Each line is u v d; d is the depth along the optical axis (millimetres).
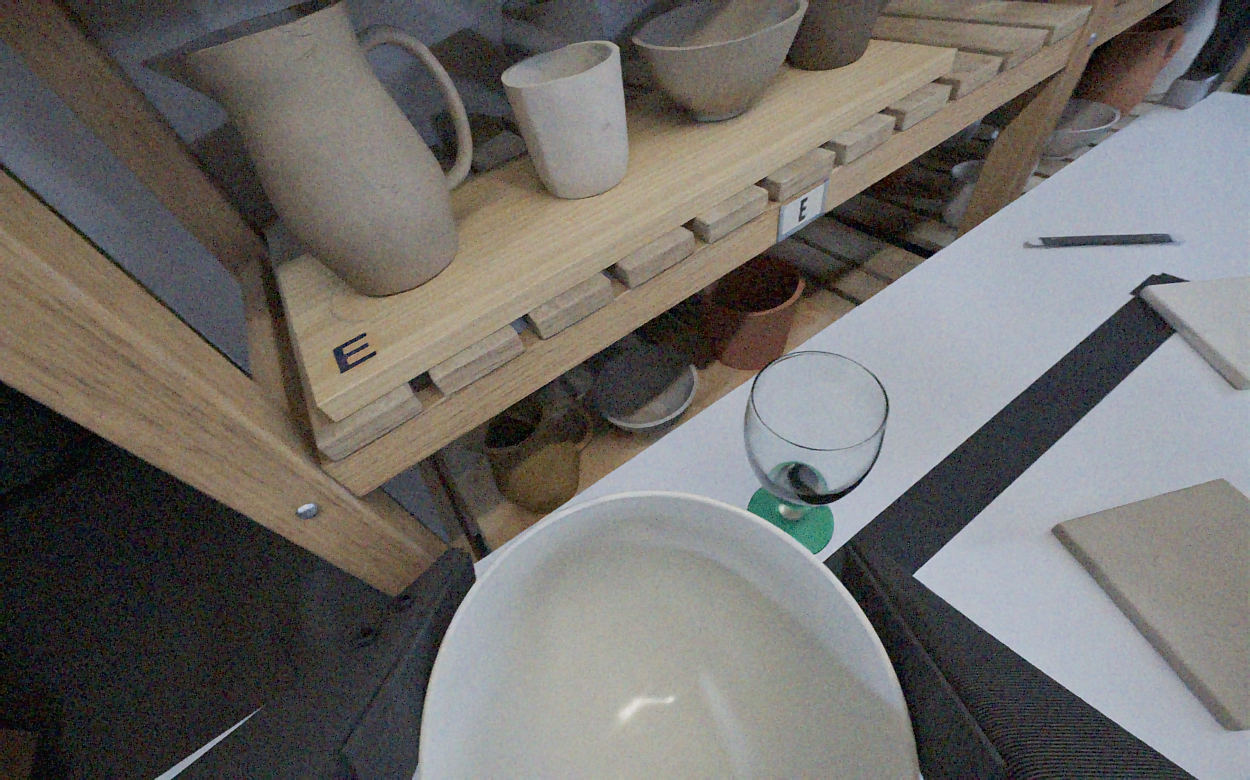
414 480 869
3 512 1528
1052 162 892
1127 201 447
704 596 109
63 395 192
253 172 492
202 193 444
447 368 296
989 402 338
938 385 355
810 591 74
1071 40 495
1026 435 318
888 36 521
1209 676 218
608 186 366
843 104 393
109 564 1313
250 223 496
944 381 356
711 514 75
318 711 58
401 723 65
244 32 268
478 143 538
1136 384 327
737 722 99
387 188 277
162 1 396
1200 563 246
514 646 91
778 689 95
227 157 475
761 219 381
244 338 577
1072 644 242
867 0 403
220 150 469
